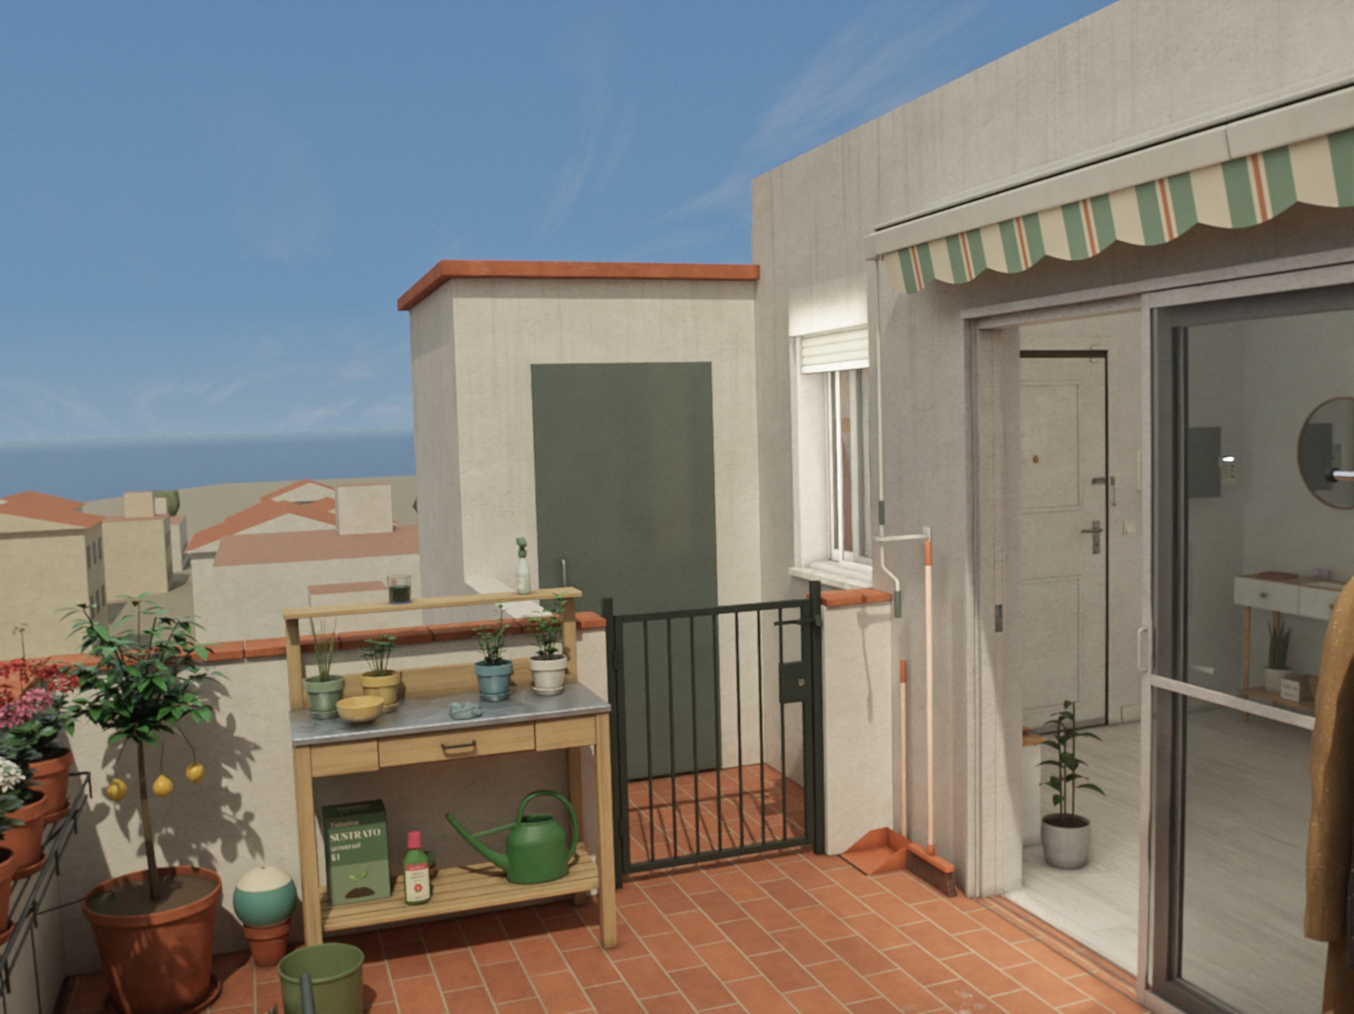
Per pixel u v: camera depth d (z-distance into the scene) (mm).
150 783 3874
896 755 4808
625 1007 3563
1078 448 6398
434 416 6128
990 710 4248
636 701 5788
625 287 5686
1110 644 6537
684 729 5882
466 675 4148
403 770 4160
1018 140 3842
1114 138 3413
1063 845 4499
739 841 4958
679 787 5714
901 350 4613
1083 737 6343
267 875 3866
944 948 3892
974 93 4056
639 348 5727
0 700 2850
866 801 4808
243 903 3814
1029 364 6263
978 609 4228
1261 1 2876
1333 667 2026
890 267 4222
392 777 4148
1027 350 6252
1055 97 3652
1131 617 6591
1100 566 6499
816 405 5592
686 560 5835
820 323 5248
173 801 3902
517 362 5528
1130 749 6086
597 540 5674
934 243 3931
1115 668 6558
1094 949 3836
